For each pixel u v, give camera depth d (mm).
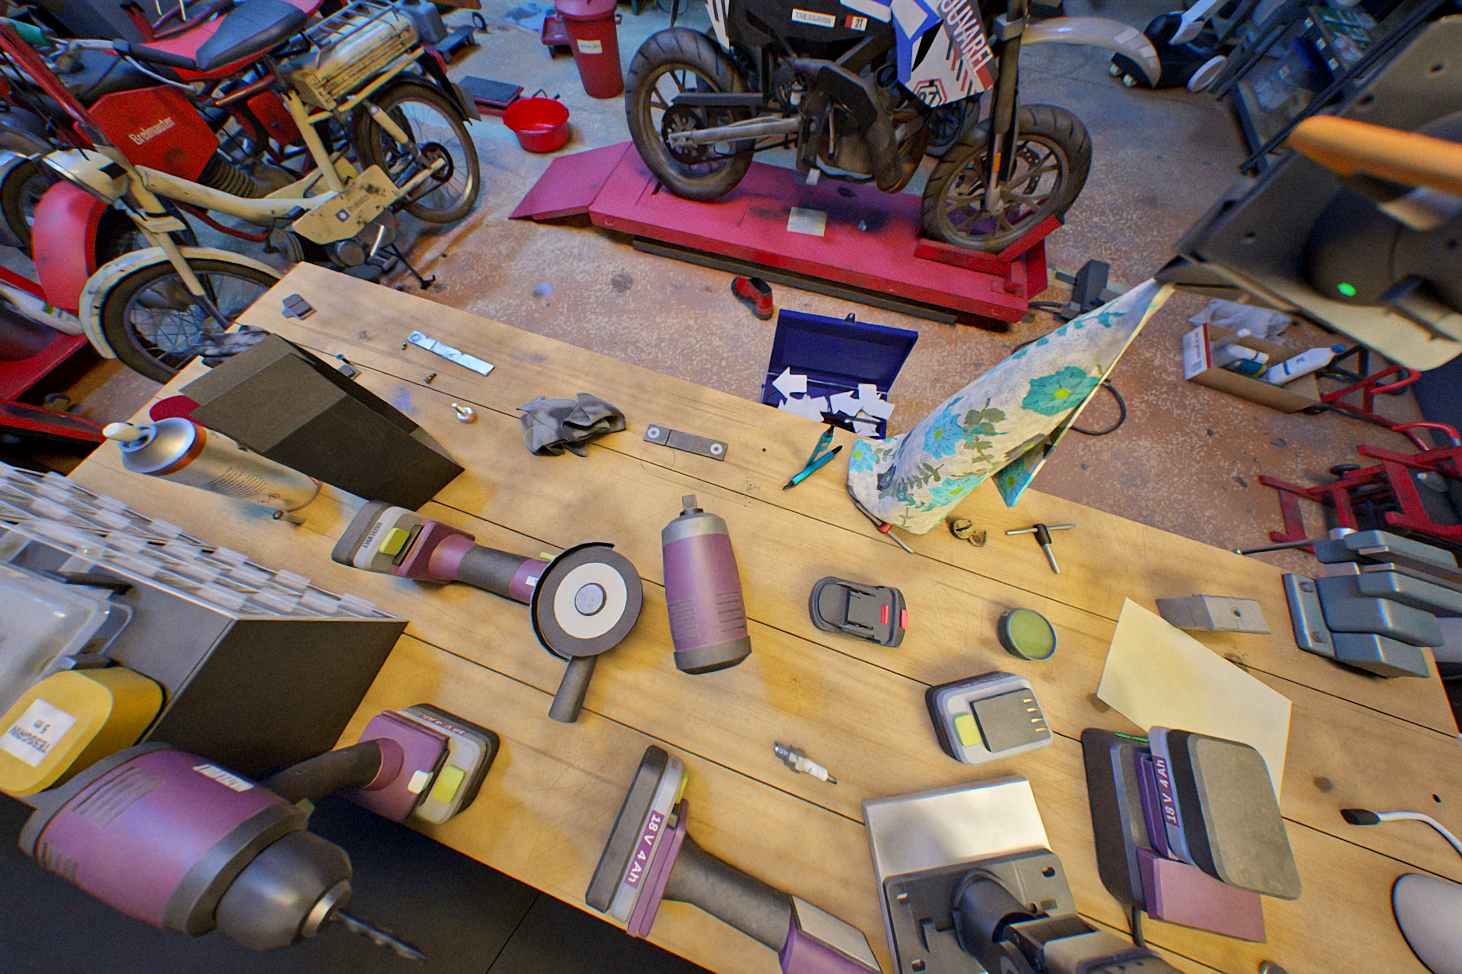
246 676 329
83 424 1513
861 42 1255
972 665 488
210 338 580
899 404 1774
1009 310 1779
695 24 3165
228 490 459
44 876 283
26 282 1423
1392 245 123
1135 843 391
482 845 405
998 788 425
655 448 591
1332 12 2449
